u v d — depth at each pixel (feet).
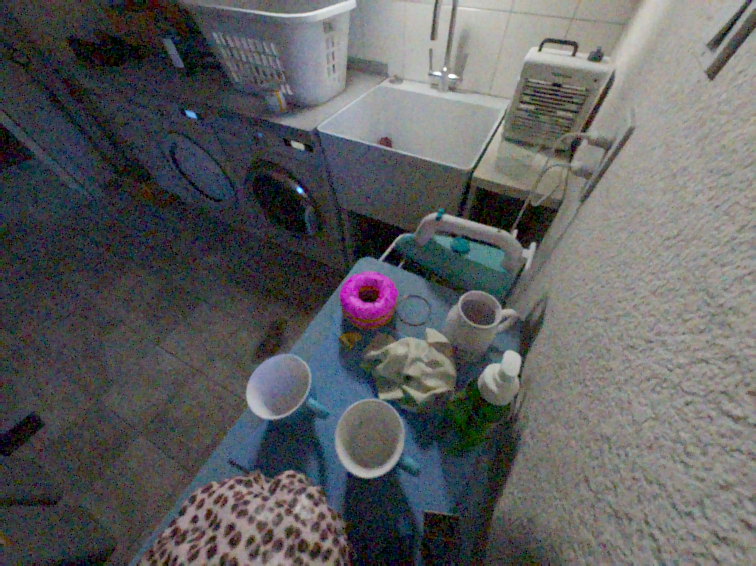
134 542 3.195
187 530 0.831
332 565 0.814
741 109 0.731
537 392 1.303
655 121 1.219
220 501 0.882
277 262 5.776
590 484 0.726
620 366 0.796
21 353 4.543
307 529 0.853
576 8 2.876
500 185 2.551
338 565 0.828
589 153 2.161
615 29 2.856
